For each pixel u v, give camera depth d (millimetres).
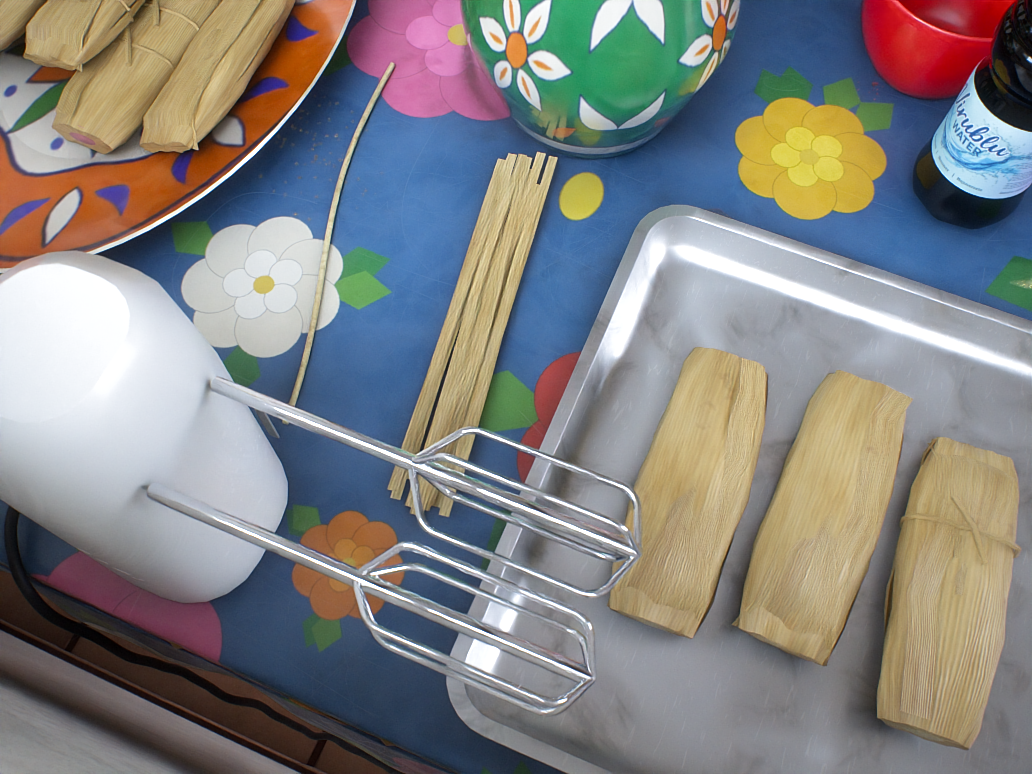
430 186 529
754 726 408
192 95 508
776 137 544
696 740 406
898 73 530
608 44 434
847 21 582
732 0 455
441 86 560
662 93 461
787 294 497
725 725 409
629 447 462
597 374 466
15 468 283
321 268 503
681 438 436
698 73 464
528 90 467
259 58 531
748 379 446
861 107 553
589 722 409
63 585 436
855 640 423
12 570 433
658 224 494
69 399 280
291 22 560
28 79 555
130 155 528
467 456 452
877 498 423
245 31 526
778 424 467
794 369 480
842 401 445
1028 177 475
